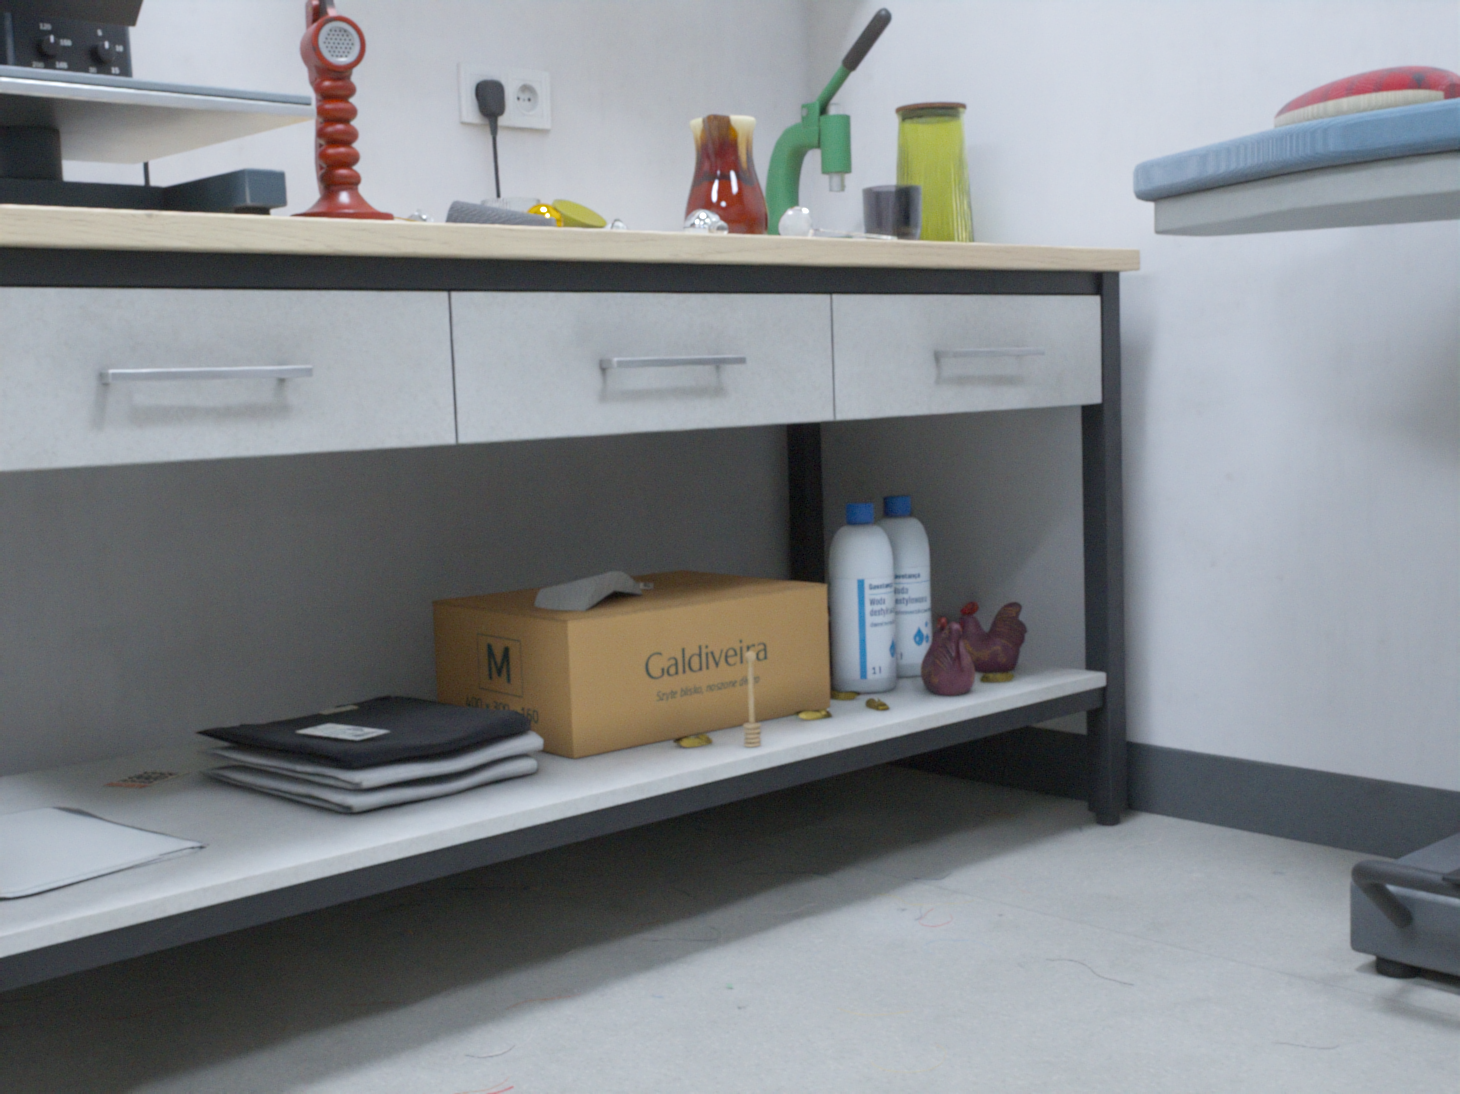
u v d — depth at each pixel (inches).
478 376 67.65
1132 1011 69.94
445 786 72.77
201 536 87.58
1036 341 90.86
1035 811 101.57
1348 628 90.57
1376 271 87.74
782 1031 69.07
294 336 62.32
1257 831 95.32
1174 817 99.10
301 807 72.08
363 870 65.53
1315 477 91.12
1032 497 104.50
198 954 81.33
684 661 82.87
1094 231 99.61
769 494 113.92
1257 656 94.54
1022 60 102.16
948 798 105.33
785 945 79.38
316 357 62.94
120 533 84.79
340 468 92.65
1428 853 76.57
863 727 84.00
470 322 67.28
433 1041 69.41
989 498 106.89
